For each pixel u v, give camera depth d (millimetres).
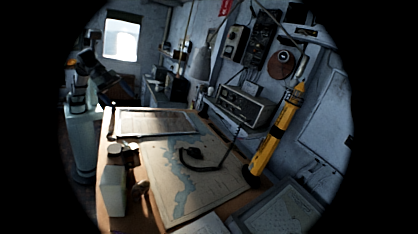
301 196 651
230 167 886
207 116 1465
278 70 893
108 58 2608
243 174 844
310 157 747
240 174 854
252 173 802
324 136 556
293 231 484
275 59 907
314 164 657
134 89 3229
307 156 762
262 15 934
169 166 750
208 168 823
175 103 1986
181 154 838
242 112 833
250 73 1082
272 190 656
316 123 587
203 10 1700
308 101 757
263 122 859
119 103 3172
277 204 598
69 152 1581
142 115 1126
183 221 515
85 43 2122
